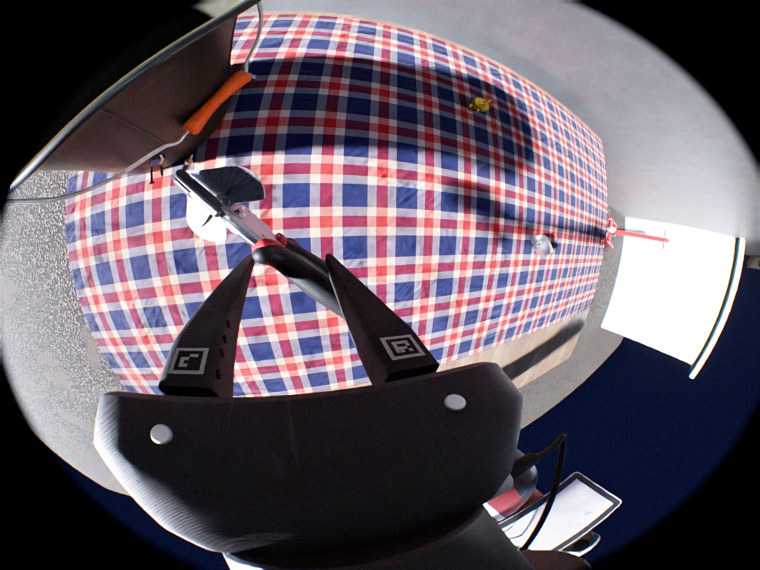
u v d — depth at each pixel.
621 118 0.395
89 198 0.128
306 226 0.302
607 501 0.113
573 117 0.451
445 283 0.430
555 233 0.538
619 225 2.692
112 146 0.063
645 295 2.691
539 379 2.869
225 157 0.219
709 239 1.286
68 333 0.486
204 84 0.085
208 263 0.261
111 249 0.179
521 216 0.460
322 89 0.224
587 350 3.743
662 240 1.607
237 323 0.089
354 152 0.287
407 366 0.069
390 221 0.348
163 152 0.138
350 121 0.264
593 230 0.654
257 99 0.195
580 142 0.495
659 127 0.294
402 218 0.354
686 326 1.842
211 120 0.159
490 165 0.384
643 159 0.647
